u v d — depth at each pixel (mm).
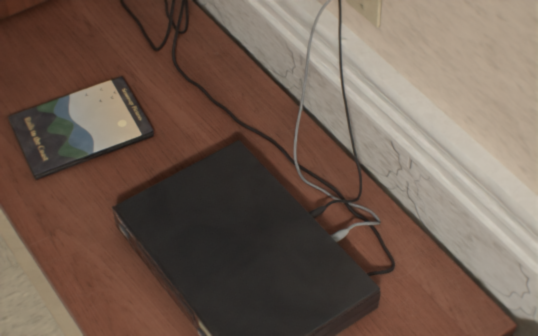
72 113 1528
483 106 1177
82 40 1658
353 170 1456
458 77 1194
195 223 1337
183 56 1625
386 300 1308
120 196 1436
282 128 1514
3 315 2042
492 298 1362
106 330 1290
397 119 1341
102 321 1299
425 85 1266
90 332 1288
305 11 1396
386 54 1313
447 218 1368
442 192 1347
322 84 1507
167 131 1517
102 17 1695
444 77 1220
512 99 1122
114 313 1306
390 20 1265
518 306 1312
